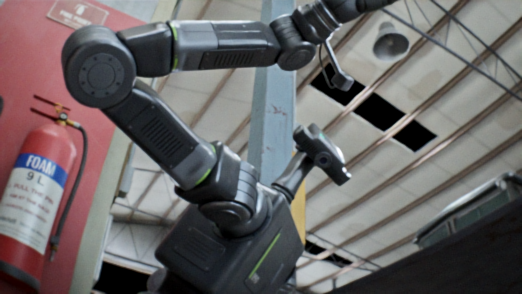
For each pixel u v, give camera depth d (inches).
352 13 25.01
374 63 314.85
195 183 25.28
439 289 19.14
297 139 36.62
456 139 344.48
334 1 24.77
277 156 60.97
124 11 76.69
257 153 61.19
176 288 30.01
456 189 383.87
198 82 327.86
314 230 476.07
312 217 462.90
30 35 59.00
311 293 597.76
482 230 13.82
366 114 352.72
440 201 399.87
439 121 335.61
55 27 62.56
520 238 14.69
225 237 29.84
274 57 25.56
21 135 49.55
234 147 414.68
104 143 55.98
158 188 465.47
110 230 503.03
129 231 516.65
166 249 30.05
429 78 311.70
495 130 327.49
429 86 316.36
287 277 37.96
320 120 365.00
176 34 21.92
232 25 24.28
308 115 364.14
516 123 317.95
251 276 30.62
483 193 194.12
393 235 454.16
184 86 328.98
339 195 426.36
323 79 339.40
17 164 40.91
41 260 36.97
